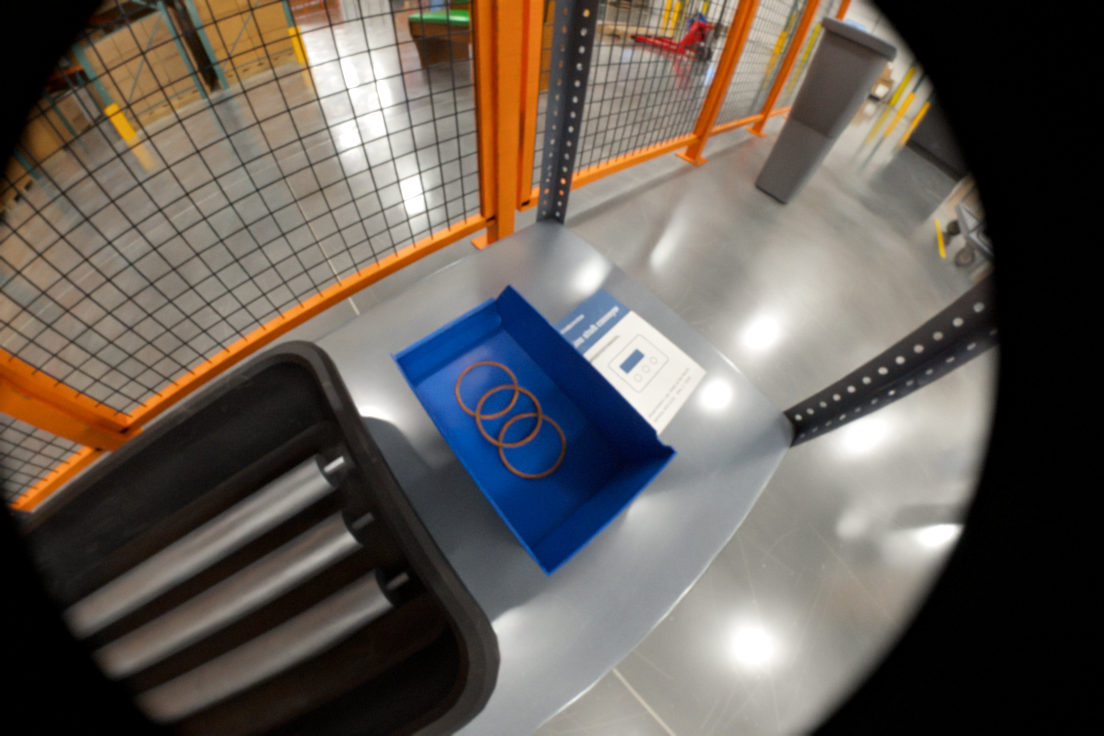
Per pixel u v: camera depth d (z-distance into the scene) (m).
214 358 0.603
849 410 0.290
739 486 0.344
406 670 0.229
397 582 0.279
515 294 0.398
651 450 0.314
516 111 0.609
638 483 0.281
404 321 0.499
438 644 0.250
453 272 0.554
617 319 0.486
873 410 0.244
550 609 0.288
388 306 0.517
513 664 0.257
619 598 0.289
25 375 0.301
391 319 0.502
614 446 0.377
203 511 0.330
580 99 0.421
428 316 0.503
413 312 0.508
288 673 0.236
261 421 0.341
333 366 0.306
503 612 0.288
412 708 0.170
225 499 0.341
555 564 0.239
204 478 0.326
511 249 0.583
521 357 0.455
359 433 0.264
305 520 0.334
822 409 0.334
